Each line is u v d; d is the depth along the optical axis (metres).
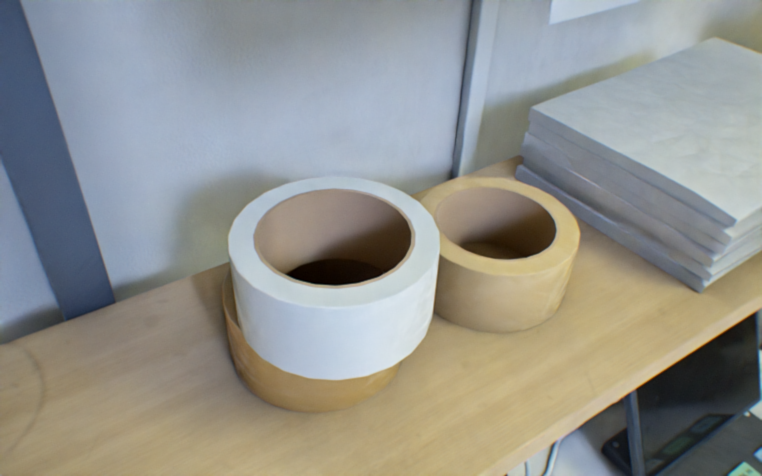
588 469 0.868
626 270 0.452
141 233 0.458
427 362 0.380
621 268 0.453
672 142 0.465
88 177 0.414
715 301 0.431
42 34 0.357
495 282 0.375
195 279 0.429
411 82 0.526
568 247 0.393
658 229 0.445
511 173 0.546
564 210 0.423
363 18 0.467
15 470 0.320
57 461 0.324
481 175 0.542
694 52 0.595
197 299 0.415
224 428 0.340
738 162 0.446
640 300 0.428
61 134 0.338
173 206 0.461
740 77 0.556
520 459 0.345
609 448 0.870
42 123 0.330
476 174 0.543
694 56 0.588
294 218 0.348
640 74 0.556
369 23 0.472
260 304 0.291
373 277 0.386
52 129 0.334
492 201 0.447
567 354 0.389
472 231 0.463
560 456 0.881
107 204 0.431
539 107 0.502
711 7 0.720
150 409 0.348
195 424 0.342
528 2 0.554
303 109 0.480
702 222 0.417
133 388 0.359
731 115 0.500
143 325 0.396
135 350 0.380
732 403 0.889
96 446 0.330
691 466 0.854
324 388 0.337
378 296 0.284
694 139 0.469
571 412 0.356
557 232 0.404
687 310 0.423
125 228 0.449
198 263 0.501
